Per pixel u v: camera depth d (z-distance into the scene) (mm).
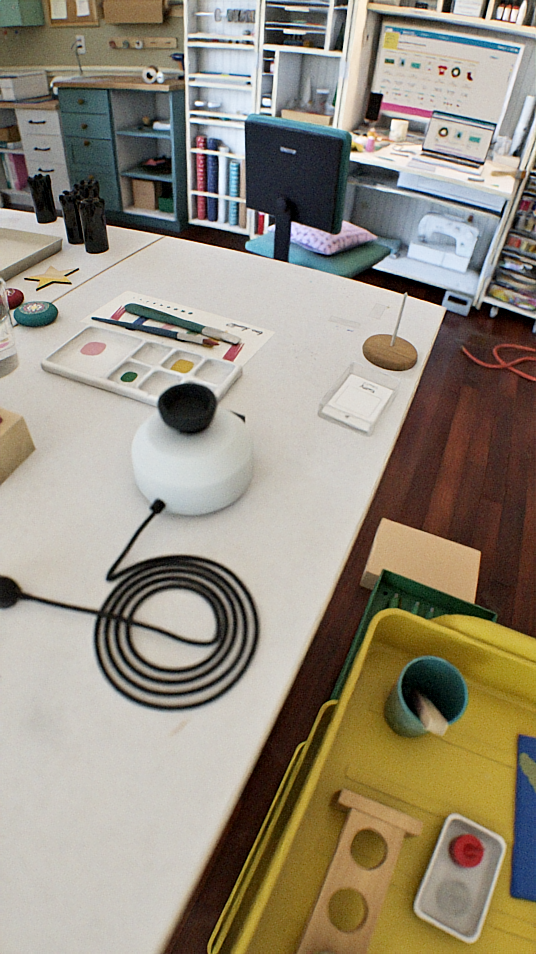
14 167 3196
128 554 362
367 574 1284
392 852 314
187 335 553
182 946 760
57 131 2775
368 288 691
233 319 601
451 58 1947
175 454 356
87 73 2841
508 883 328
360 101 2210
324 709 631
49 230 799
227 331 580
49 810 241
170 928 208
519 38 1851
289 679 307
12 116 3126
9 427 386
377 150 1919
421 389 1974
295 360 547
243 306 626
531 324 2494
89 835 235
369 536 1451
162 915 212
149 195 2939
